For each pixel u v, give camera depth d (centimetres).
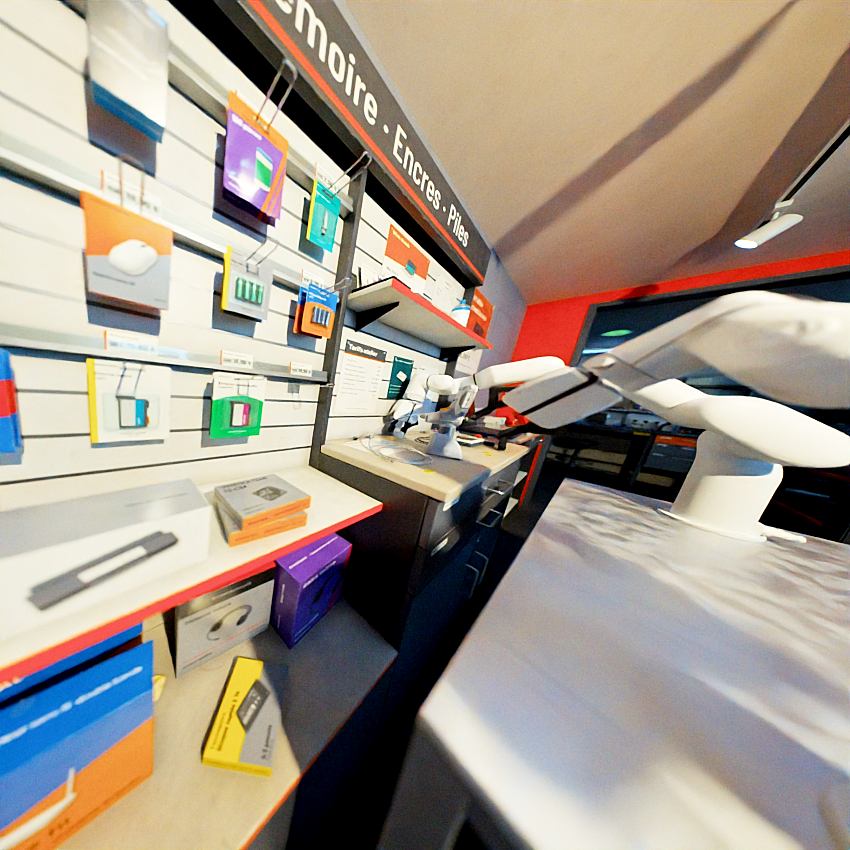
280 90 45.0
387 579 48.4
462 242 82.4
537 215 98.2
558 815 13.2
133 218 27.6
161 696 37.1
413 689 65.6
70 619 21.1
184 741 32.7
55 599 20.7
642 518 52.9
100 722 24.2
